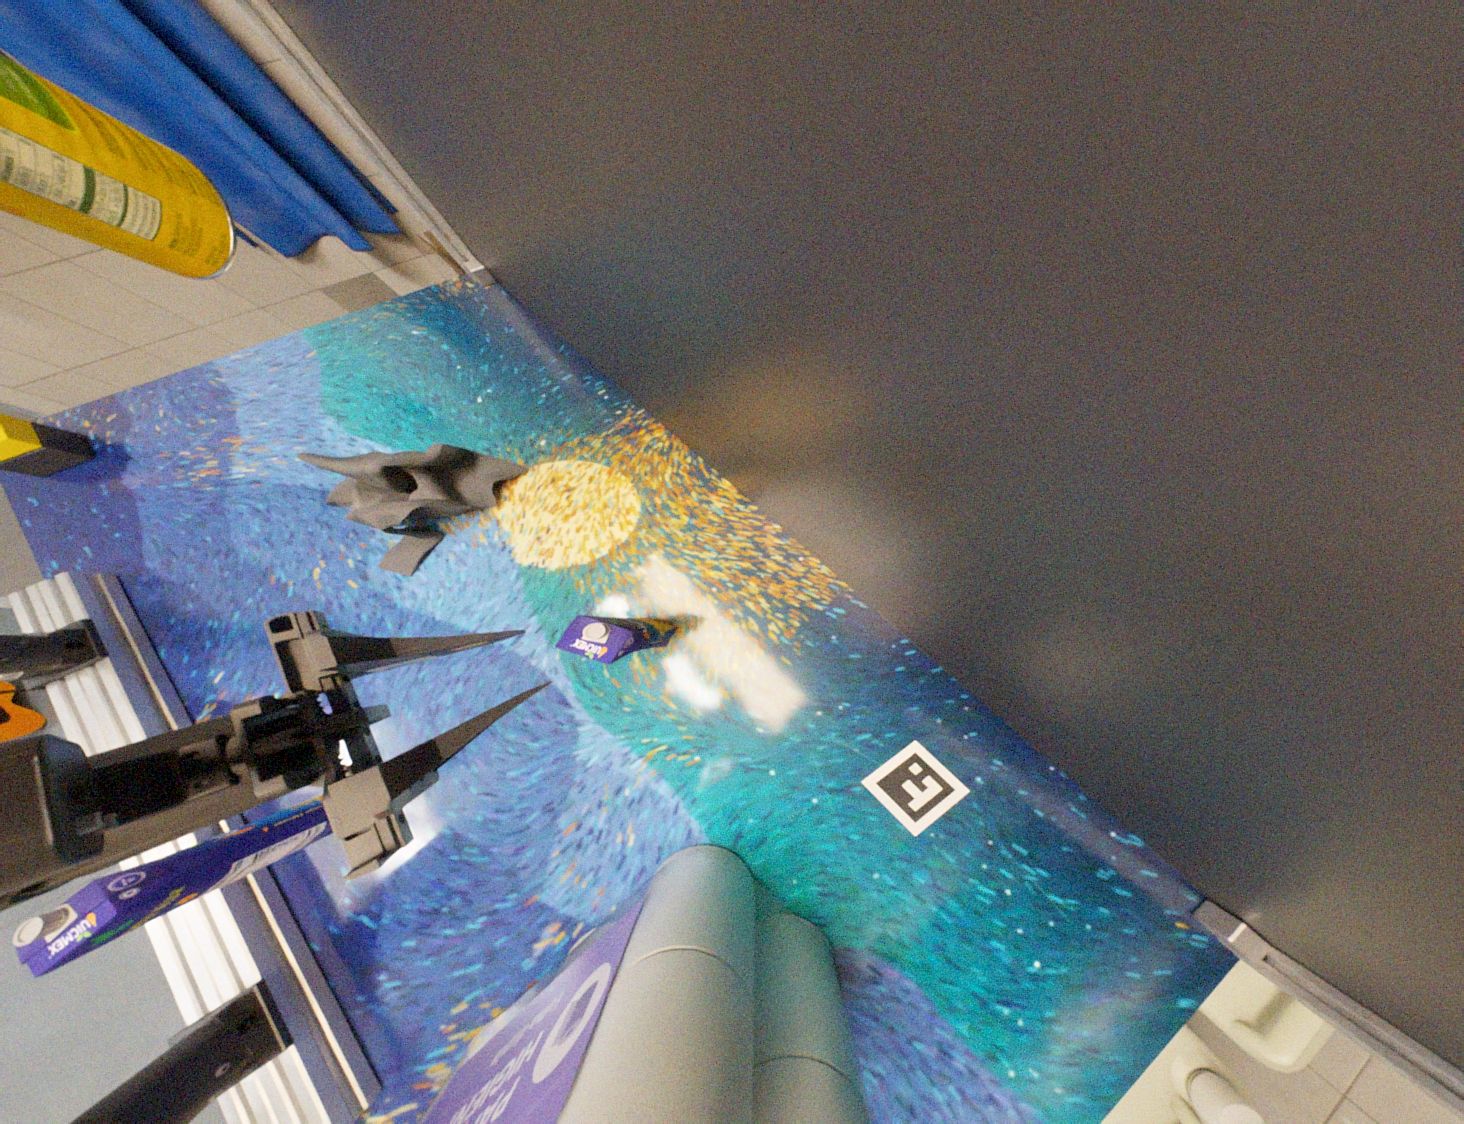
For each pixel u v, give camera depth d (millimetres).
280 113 701
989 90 59
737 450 314
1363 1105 498
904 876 317
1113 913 312
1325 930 200
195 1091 220
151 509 415
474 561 403
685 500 433
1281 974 272
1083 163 57
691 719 355
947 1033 284
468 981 288
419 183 420
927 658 379
